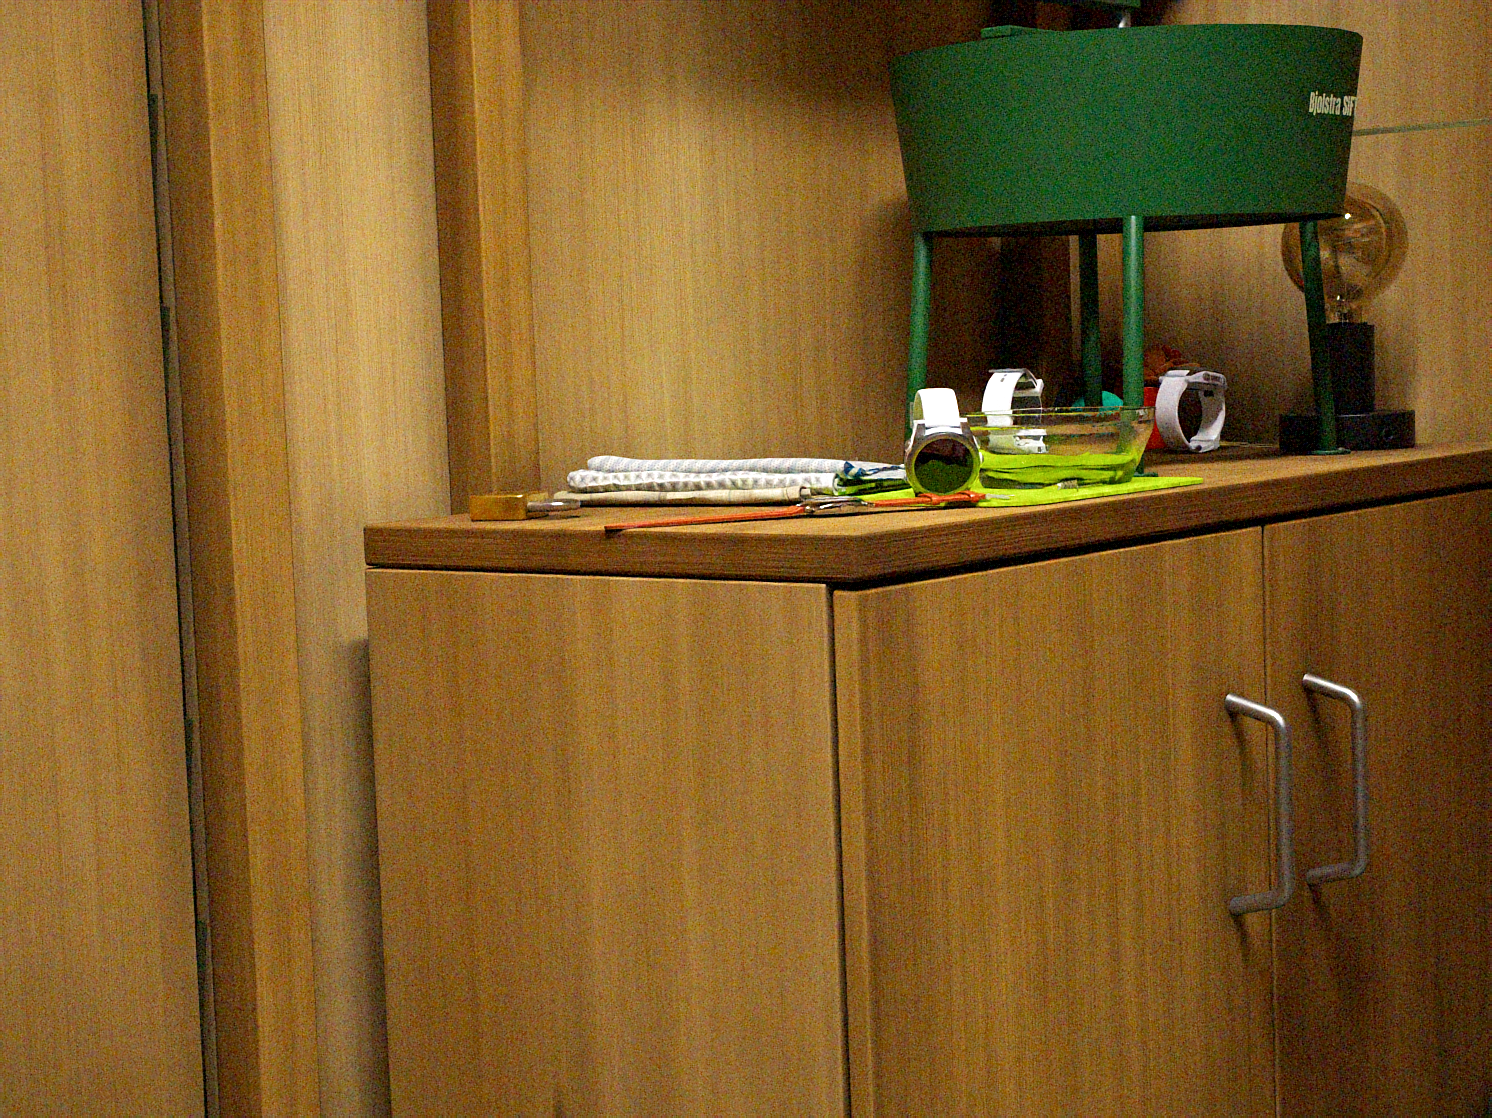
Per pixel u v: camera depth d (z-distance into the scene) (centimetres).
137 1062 150.0
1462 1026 194.2
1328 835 176.6
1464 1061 194.6
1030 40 173.2
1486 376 209.1
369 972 163.4
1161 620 158.6
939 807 140.7
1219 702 164.5
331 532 159.9
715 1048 142.8
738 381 190.2
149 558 149.6
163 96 149.2
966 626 142.3
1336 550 176.5
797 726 137.2
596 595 145.0
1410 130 211.1
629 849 145.3
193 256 148.8
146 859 150.1
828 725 136.0
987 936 144.7
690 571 140.7
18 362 142.5
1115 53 171.7
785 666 137.3
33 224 143.0
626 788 145.0
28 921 144.0
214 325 148.3
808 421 196.8
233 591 149.4
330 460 159.7
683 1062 144.3
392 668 155.6
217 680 151.0
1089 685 152.4
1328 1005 177.2
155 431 149.7
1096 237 202.9
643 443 182.2
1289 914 172.5
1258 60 173.0
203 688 151.8
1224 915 165.7
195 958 153.1
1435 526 188.5
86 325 145.9
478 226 163.9
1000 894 145.6
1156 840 158.8
